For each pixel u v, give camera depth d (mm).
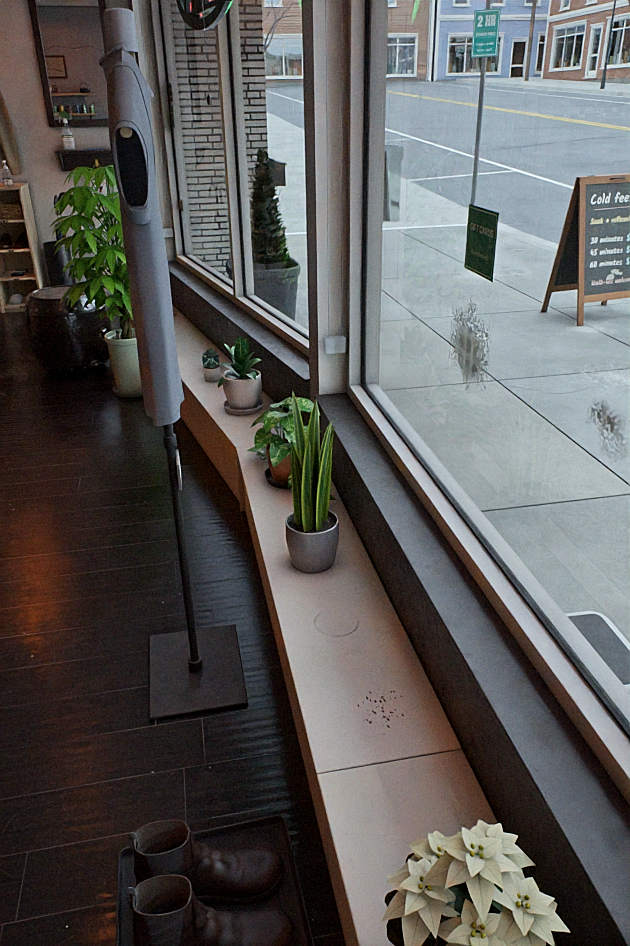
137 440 3552
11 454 3435
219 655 2133
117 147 1319
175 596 2414
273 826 1636
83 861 1576
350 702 1588
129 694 2016
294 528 2007
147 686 2042
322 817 1554
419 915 970
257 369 3357
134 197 1333
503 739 1262
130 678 2072
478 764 1398
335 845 1285
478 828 1005
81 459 3371
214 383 3430
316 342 2564
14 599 2418
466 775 1412
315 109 2210
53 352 4274
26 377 4417
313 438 1888
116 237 3778
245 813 1672
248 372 3137
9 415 3873
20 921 1465
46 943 1425
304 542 1966
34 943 1426
